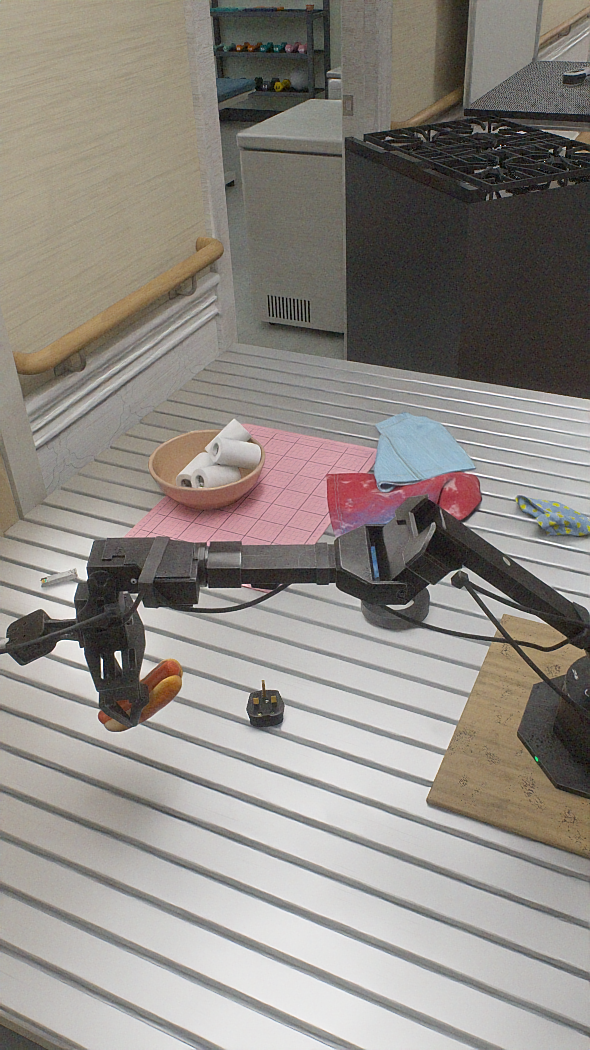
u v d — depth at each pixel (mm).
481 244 2545
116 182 1944
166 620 1300
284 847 985
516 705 1129
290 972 871
